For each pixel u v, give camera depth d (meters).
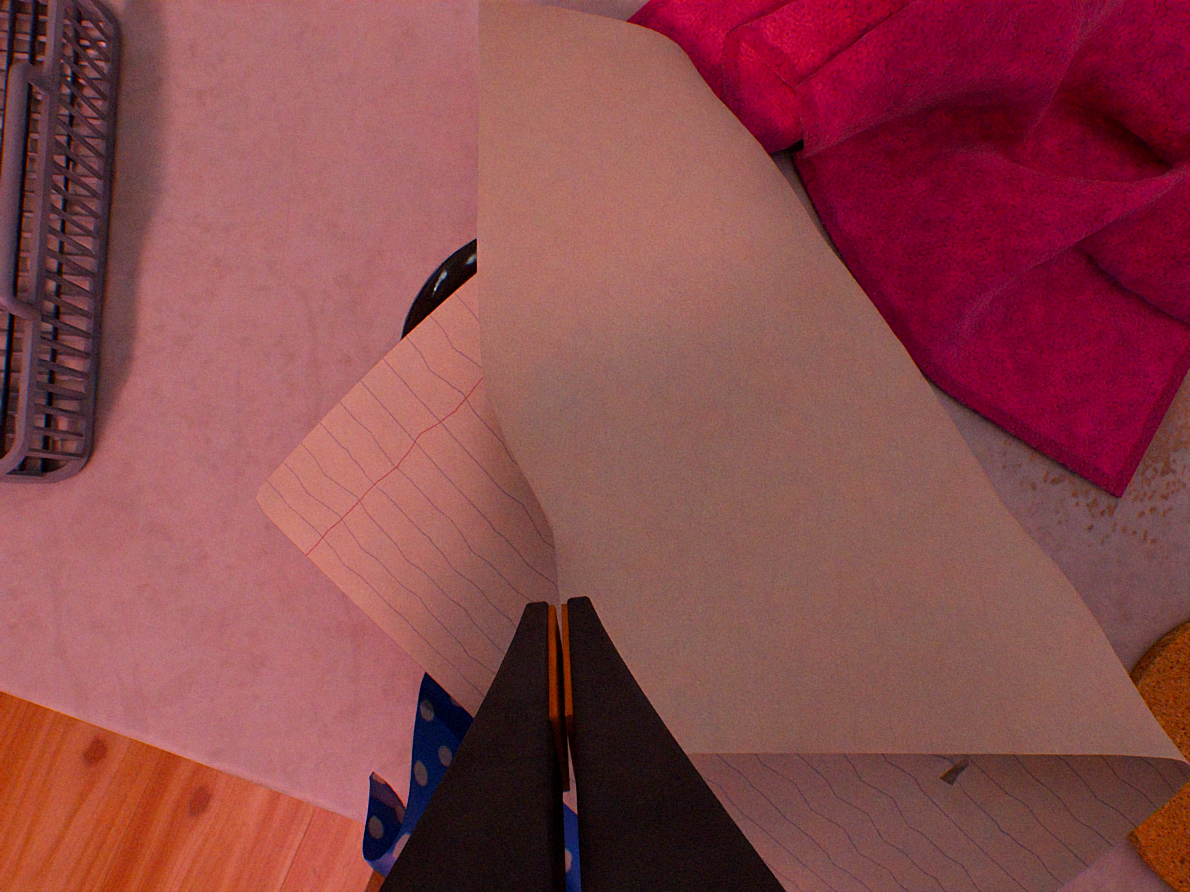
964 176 0.252
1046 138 0.269
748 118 0.247
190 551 0.238
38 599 0.233
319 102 0.249
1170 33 0.248
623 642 0.167
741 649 0.175
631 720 0.108
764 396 0.190
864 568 0.179
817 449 0.187
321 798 0.238
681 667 0.171
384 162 0.250
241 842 0.949
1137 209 0.253
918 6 0.222
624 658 0.165
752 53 0.253
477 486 0.187
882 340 0.200
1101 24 0.246
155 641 0.236
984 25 0.224
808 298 0.197
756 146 0.225
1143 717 0.170
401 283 0.249
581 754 0.105
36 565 0.234
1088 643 0.175
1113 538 0.266
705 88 0.232
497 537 0.189
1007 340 0.264
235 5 0.249
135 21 0.245
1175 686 0.260
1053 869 0.198
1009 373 0.263
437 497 0.189
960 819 0.198
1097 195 0.240
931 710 0.168
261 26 0.249
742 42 0.252
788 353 0.192
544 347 0.179
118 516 0.237
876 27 0.227
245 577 0.239
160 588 0.237
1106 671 0.172
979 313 0.260
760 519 0.183
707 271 0.194
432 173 0.252
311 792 0.237
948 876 0.203
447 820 0.097
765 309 0.194
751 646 0.175
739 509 0.183
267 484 0.199
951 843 0.200
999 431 0.265
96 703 0.233
